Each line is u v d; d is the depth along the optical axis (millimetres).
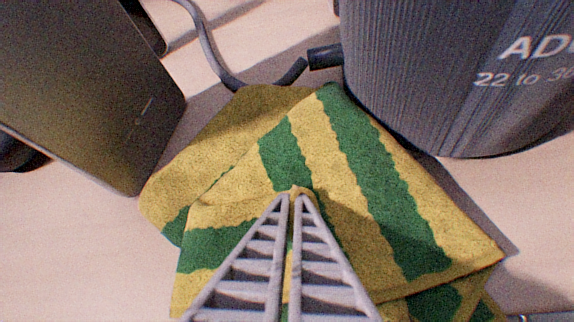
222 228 139
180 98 204
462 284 126
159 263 162
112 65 151
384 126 161
